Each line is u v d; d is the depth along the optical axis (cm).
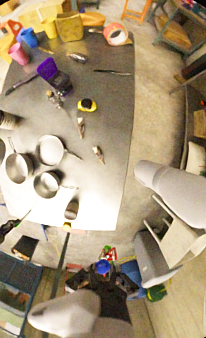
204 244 56.4
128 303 102.4
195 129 72.1
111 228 47.1
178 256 54.9
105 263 17.0
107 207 43.1
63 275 168.2
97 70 26.7
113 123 33.8
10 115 24.9
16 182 31.8
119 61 25.9
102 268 15.4
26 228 110.7
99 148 36.0
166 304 54.8
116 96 30.9
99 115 32.7
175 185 16.6
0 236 17.6
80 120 31.5
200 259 56.8
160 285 93.9
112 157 37.2
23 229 111.4
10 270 118.6
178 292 54.6
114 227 47.0
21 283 101.3
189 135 76.2
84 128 33.7
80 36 18.5
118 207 43.5
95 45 22.4
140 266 101.0
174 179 17.3
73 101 30.5
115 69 27.2
